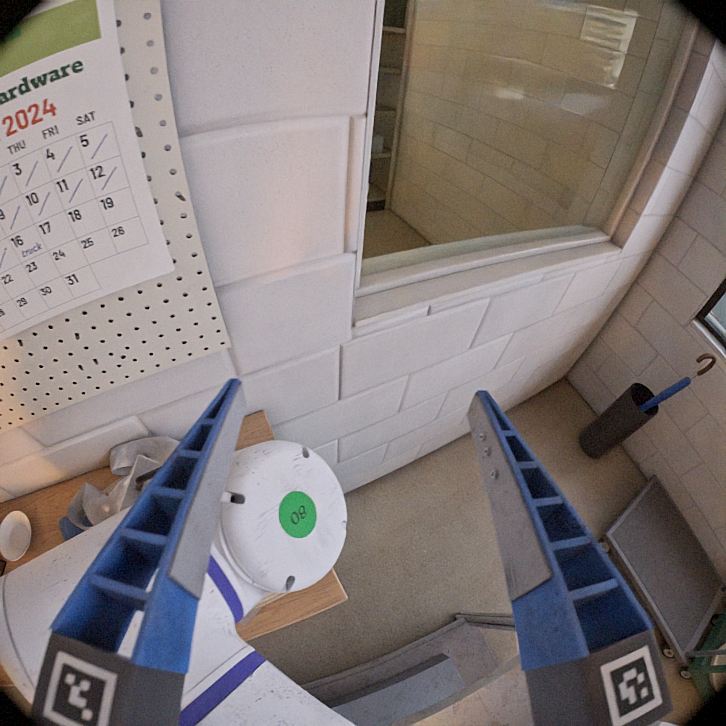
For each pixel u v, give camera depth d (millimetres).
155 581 54
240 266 416
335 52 260
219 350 471
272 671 124
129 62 169
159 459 523
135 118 209
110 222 256
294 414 752
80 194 220
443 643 951
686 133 607
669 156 669
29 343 292
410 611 1143
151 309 364
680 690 723
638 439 1538
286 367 617
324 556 195
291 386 668
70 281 270
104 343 358
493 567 1261
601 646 58
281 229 404
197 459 86
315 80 277
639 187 814
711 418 1091
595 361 1716
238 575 156
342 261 492
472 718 376
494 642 1050
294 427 796
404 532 1357
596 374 1736
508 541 85
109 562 58
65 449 470
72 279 270
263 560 164
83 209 231
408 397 975
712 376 1057
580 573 71
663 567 1054
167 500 75
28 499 474
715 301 1015
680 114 563
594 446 1558
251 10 194
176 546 64
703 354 999
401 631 1089
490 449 105
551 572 63
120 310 341
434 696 760
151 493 73
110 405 464
